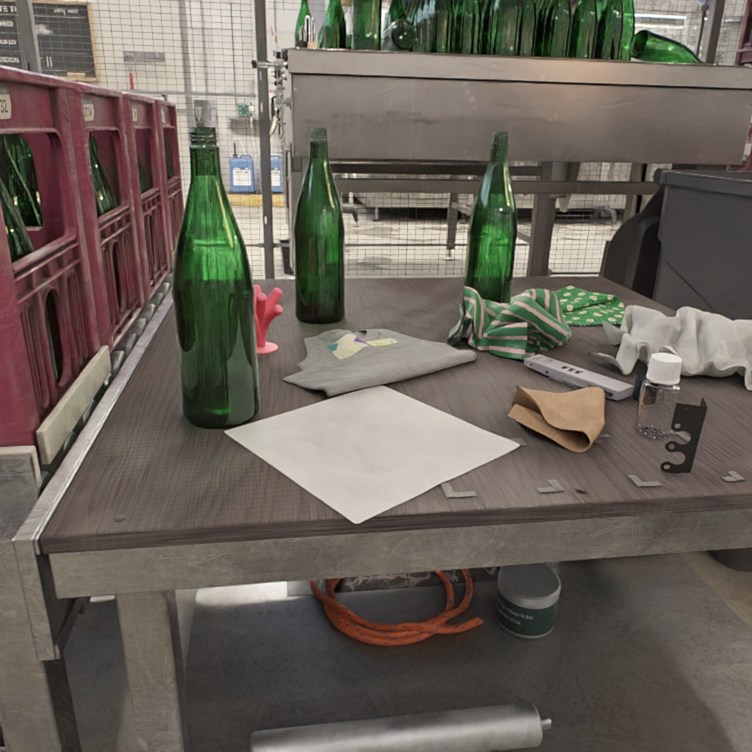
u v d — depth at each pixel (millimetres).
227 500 589
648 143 1988
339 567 589
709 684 954
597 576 1179
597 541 621
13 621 559
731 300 1478
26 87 655
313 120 1829
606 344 1046
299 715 888
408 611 1083
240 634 1026
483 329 1028
